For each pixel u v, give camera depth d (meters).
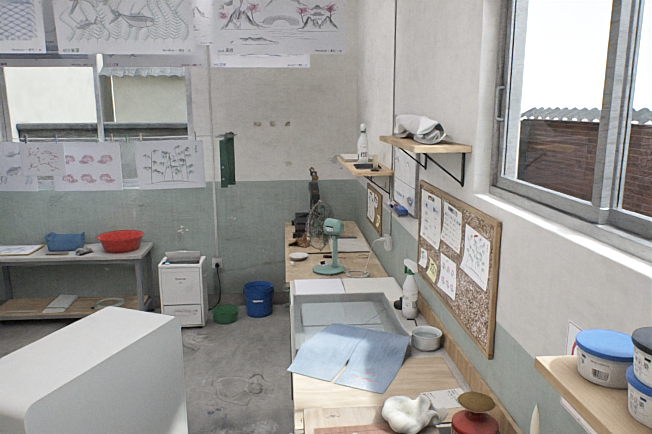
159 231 4.677
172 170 4.410
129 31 2.920
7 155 4.290
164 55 3.978
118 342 2.109
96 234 4.643
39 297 4.722
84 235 4.532
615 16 1.122
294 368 1.932
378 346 2.005
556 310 1.260
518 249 1.459
